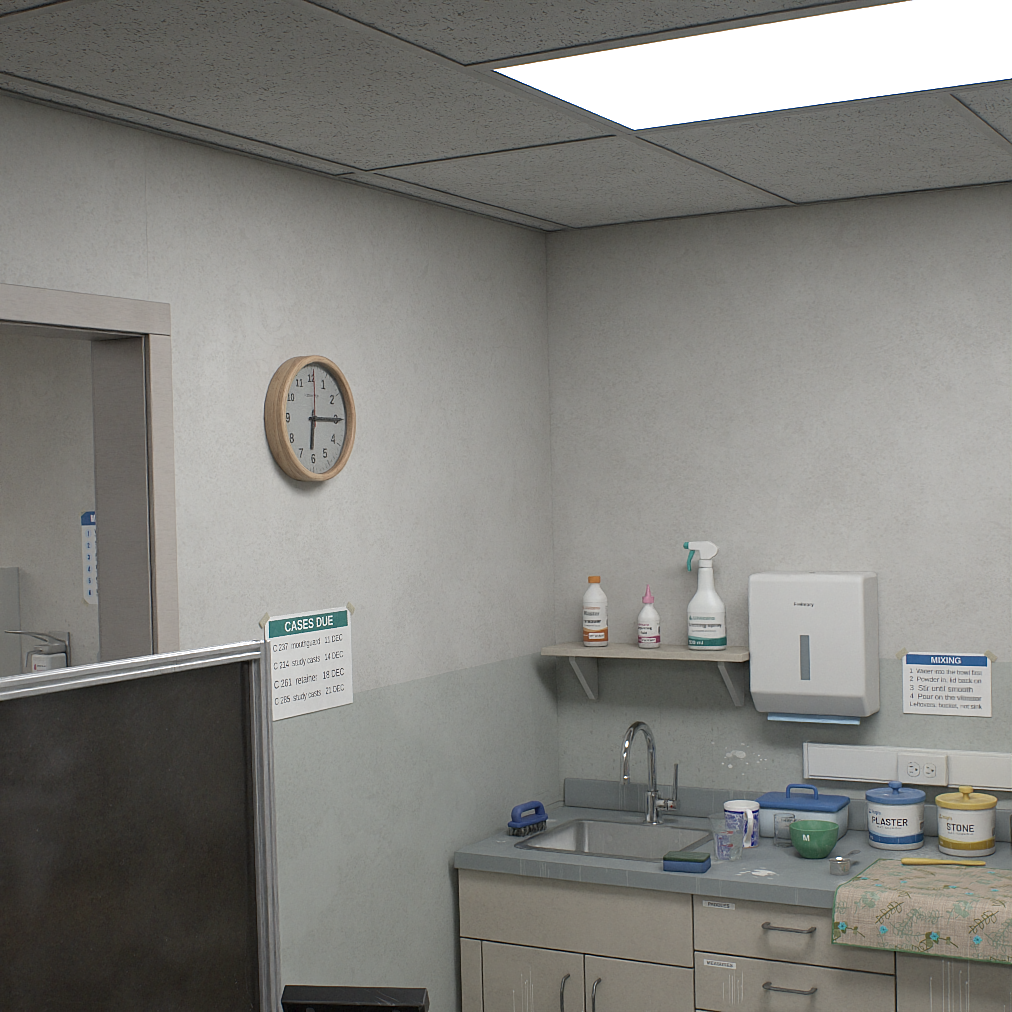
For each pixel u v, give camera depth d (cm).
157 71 251.6
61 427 515.6
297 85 263.3
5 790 161.2
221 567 308.6
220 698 189.9
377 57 247.3
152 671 177.2
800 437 393.8
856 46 246.4
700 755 408.8
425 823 370.7
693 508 408.2
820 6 224.0
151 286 292.4
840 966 332.2
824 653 378.3
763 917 340.4
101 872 172.5
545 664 423.2
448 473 382.1
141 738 178.3
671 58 251.5
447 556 381.1
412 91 269.6
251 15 223.1
